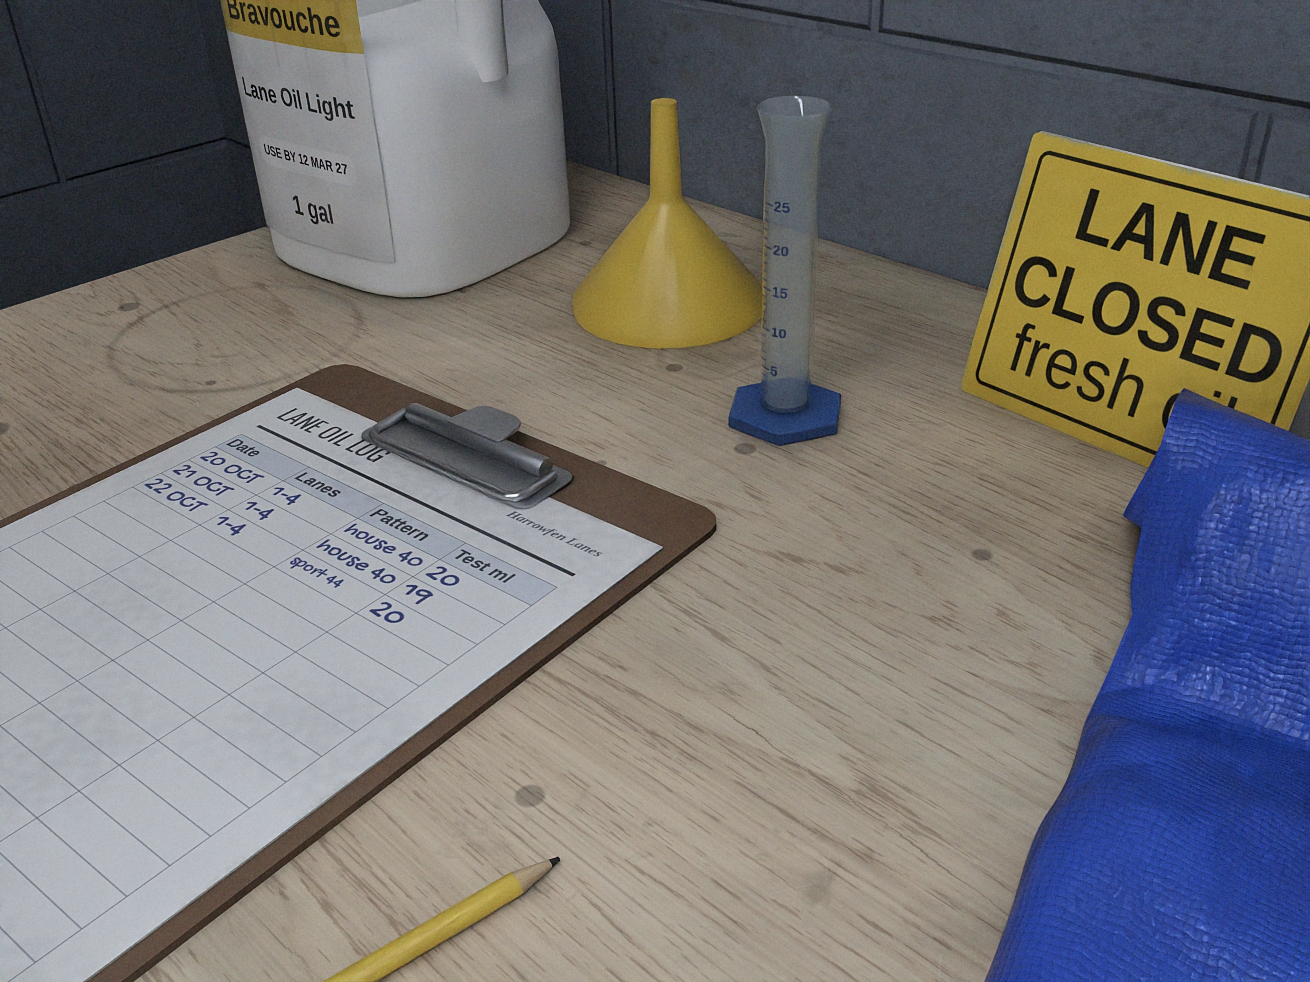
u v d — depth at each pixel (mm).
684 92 767
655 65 775
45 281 1140
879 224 704
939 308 647
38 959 325
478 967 323
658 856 352
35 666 423
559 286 684
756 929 331
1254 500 388
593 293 636
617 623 439
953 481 510
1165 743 354
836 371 592
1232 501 391
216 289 693
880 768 378
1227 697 391
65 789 375
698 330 616
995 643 425
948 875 344
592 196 801
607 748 388
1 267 1108
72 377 609
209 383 600
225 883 345
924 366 594
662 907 338
